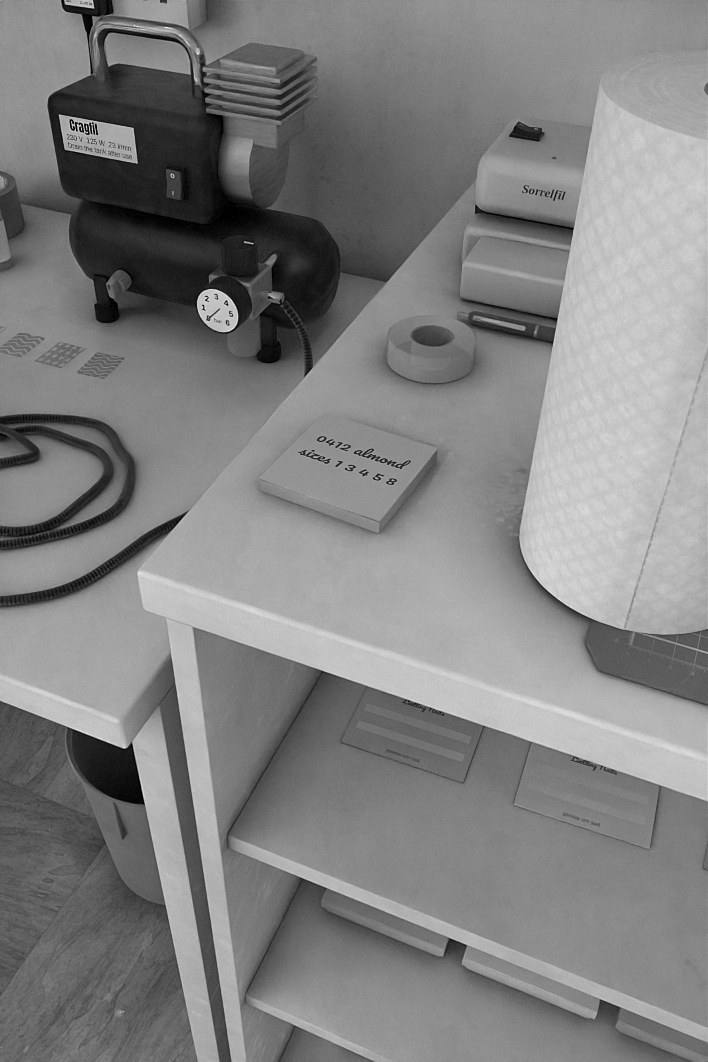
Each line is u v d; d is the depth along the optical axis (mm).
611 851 698
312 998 871
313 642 479
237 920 786
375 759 753
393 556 514
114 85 856
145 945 1270
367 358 664
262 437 592
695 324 367
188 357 925
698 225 346
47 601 678
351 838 701
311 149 1017
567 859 693
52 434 818
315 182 1038
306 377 644
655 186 349
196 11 955
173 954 1262
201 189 832
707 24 811
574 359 418
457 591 495
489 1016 862
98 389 880
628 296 378
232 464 571
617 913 663
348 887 677
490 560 513
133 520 745
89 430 832
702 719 437
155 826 760
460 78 915
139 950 1265
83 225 921
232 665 619
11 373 897
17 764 1476
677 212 347
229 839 703
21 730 1523
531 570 501
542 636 473
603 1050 843
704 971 634
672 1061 838
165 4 945
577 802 727
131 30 823
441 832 707
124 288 925
